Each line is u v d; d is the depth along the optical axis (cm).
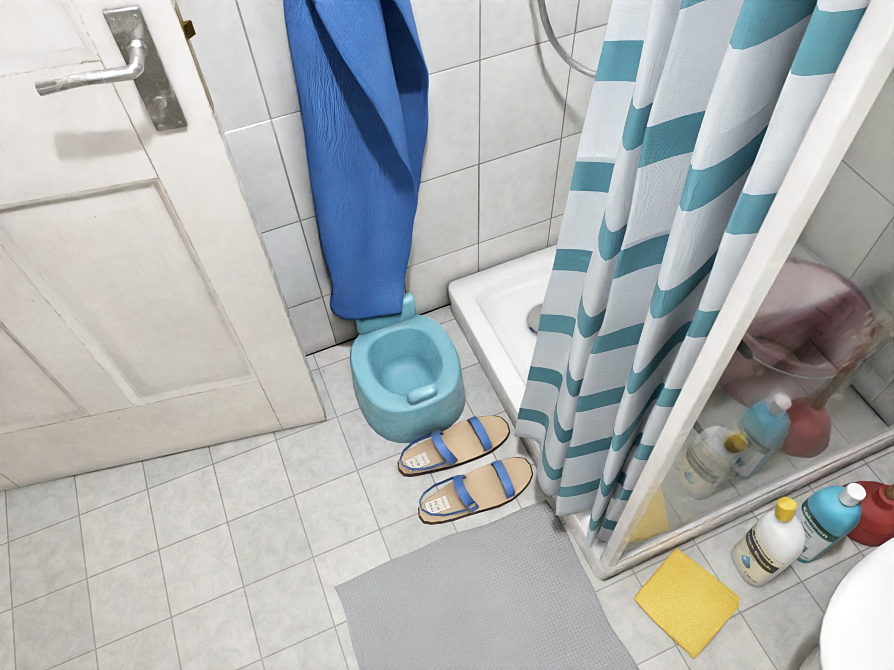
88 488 158.8
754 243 60.9
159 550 150.1
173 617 142.0
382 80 108.9
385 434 161.9
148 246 110.5
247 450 163.2
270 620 141.1
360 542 149.8
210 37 106.5
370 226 141.3
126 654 138.2
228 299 124.2
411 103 128.0
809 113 50.6
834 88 47.6
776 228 57.7
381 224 143.4
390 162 131.9
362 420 166.8
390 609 141.5
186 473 160.3
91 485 159.2
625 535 118.6
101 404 140.5
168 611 142.7
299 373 147.8
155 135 94.5
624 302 83.3
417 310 182.2
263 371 144.2
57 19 80.5
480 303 176.4
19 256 106.4
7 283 109.4
